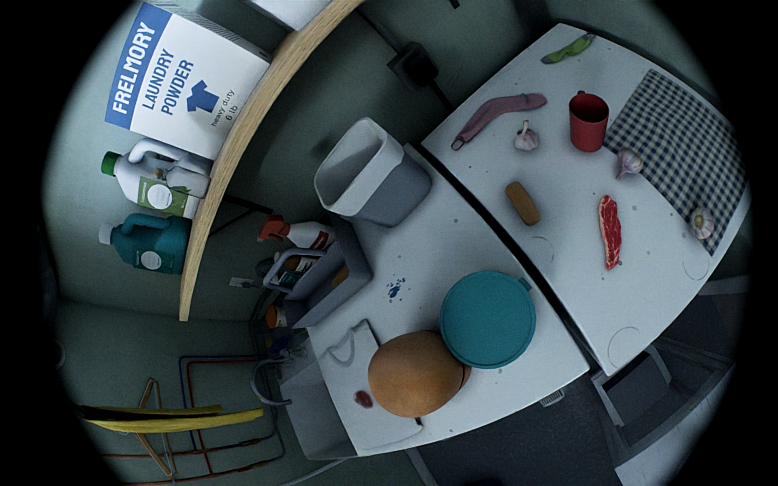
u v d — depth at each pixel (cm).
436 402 31.3
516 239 42.4
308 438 92.0
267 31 32.8
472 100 53.9
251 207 69.6
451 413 41.5
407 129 75.2
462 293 36.4
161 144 26.9
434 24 46.1
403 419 45.8
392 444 47.5
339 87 53.5
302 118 56.1
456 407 41.3
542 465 83.2
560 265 36.1
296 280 74.4
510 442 100.9
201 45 17.0
